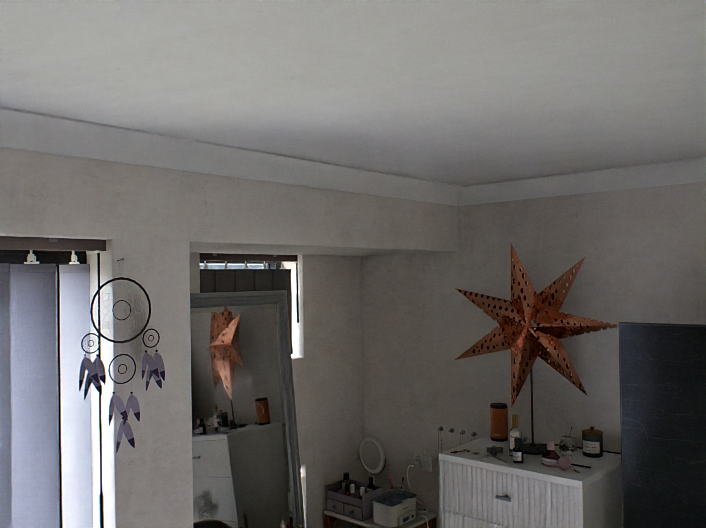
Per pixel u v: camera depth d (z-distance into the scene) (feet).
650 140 6.704
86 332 5.764
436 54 4.020
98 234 5.844
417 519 10.174
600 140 6.673
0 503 5.256
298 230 7.682
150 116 5.409
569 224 9.029
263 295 9.764
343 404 11.159
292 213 7.618
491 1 3.251
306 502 10.454
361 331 11.556
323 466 10.760
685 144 6.936
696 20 3.522
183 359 6.469
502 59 4.130
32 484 5.539
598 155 7.513
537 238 9.347
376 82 4.579
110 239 5.961
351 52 3.961
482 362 9.937
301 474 10.524
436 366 10.500
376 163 7.822
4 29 3.489
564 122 5.863
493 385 9.809
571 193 8.988
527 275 8.883
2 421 5.272
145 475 6.123
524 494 7.923
